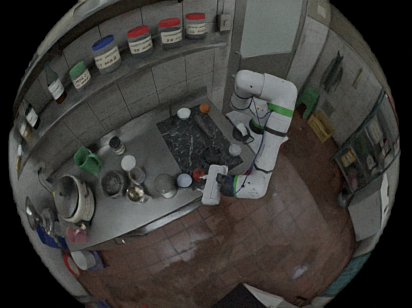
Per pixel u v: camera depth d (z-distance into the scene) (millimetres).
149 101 994
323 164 1848
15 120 224
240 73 653
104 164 961
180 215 1407
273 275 1257
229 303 930
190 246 1451
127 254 1358
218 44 591
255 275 1280
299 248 1383
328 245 1328
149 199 879
